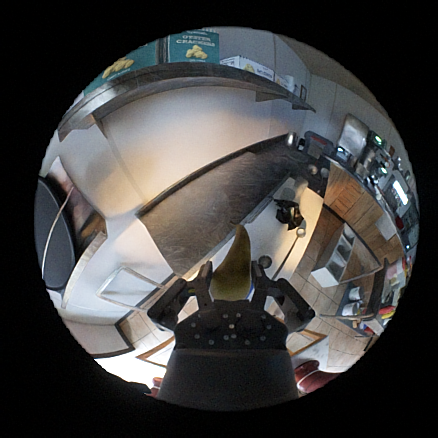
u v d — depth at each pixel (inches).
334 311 31.20
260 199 21.45
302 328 2.16
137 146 12.76
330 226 60.50
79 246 9.47
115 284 21.44
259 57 8.11
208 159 26.38
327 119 40.34
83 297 9.84
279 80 11.22
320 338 9.30
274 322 2.33
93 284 13.93
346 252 41.59
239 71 5.08
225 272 5.59
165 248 16.45
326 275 36.55
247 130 28.68
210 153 25.57
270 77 9.50
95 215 11.63
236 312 2.89
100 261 15.41
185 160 21.91
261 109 25.60
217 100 16.17
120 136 9.41
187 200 21.70
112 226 16.01
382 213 26.28
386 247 24.87
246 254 6.42
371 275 33.55
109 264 18.02
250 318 2.36
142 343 24.92
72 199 6.47
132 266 25.17
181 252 16.16
